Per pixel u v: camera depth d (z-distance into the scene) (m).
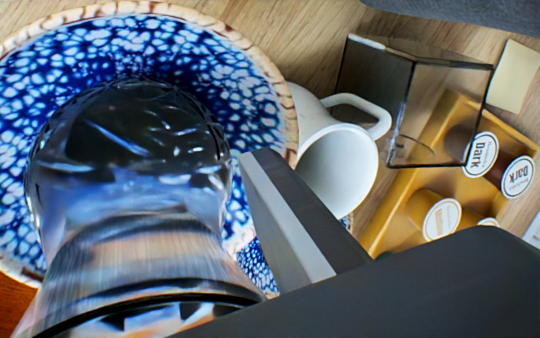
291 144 0.159
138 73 0.155
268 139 0.164
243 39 0.138
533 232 0.542
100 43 0.143
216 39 0.142
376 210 0.439
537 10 0.237
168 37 0.145
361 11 0.381
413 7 0.321
